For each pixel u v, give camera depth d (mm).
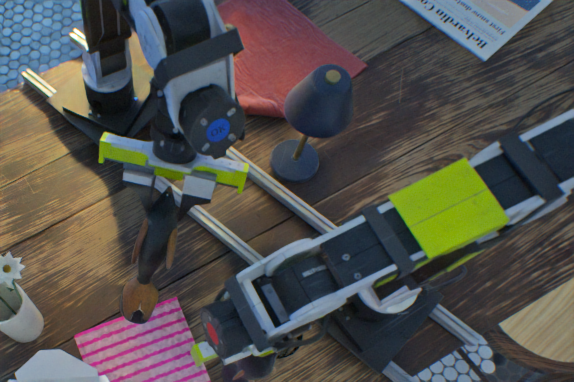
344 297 495
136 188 677
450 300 924
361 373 892
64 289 957
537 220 962
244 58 1091
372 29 1102
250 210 990
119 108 1010
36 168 1034
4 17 2111
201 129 527
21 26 2094
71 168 1031
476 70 1062
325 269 496
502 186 466
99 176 1023
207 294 944
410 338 907
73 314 942
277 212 986
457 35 1081
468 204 468
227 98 519
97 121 1011
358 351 876
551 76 1051
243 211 990
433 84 1056
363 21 1109
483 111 1043
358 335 869
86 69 966
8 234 994
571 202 970
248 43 1102
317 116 812
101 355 914
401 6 1117
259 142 1032
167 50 540
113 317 938
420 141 1019
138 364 907
